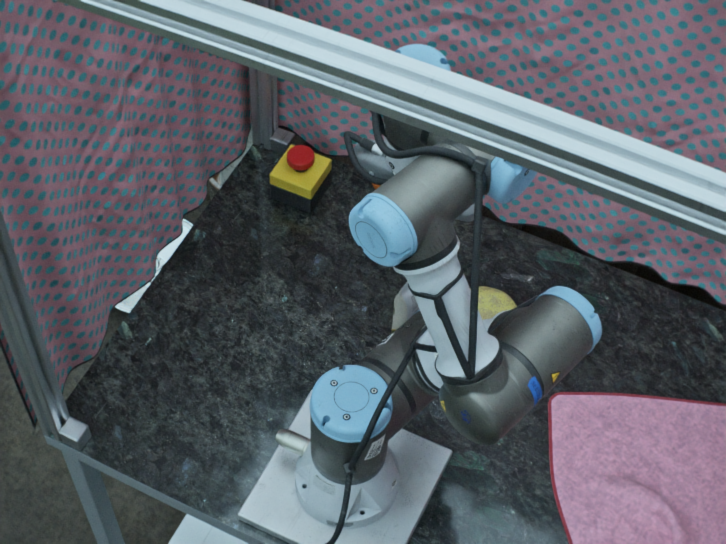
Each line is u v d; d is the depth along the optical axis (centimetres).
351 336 158.1
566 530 141.3
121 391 152.2
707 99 138.4
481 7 142.6
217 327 158.5
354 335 158.2
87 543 234.4
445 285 101.9
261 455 147.1
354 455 126.5
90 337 151.6
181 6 75.5
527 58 145.6
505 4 140.8
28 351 130.1
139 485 145.3
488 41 145.9
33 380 135.6
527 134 69.3
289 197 170.0
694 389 154.0
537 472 146.3
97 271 150.2
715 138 141.5
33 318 128.4
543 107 70.6
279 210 171.0
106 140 136.8
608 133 69.4
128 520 237.8
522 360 108.9
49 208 129.5
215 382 153.3
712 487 144.9
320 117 171.7
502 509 143.2
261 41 73.8
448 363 106.3
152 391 152.3
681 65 134.9
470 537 140.9
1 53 109.7
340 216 170.5
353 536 138.8
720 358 157.0
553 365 110.1
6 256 118.6
